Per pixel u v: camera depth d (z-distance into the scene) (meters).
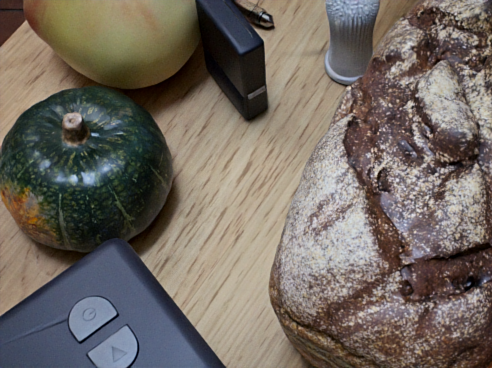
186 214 0.397
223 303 0.375
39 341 0.271
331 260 0.278
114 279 0.279
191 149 0.413
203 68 0.434
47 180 0.354
